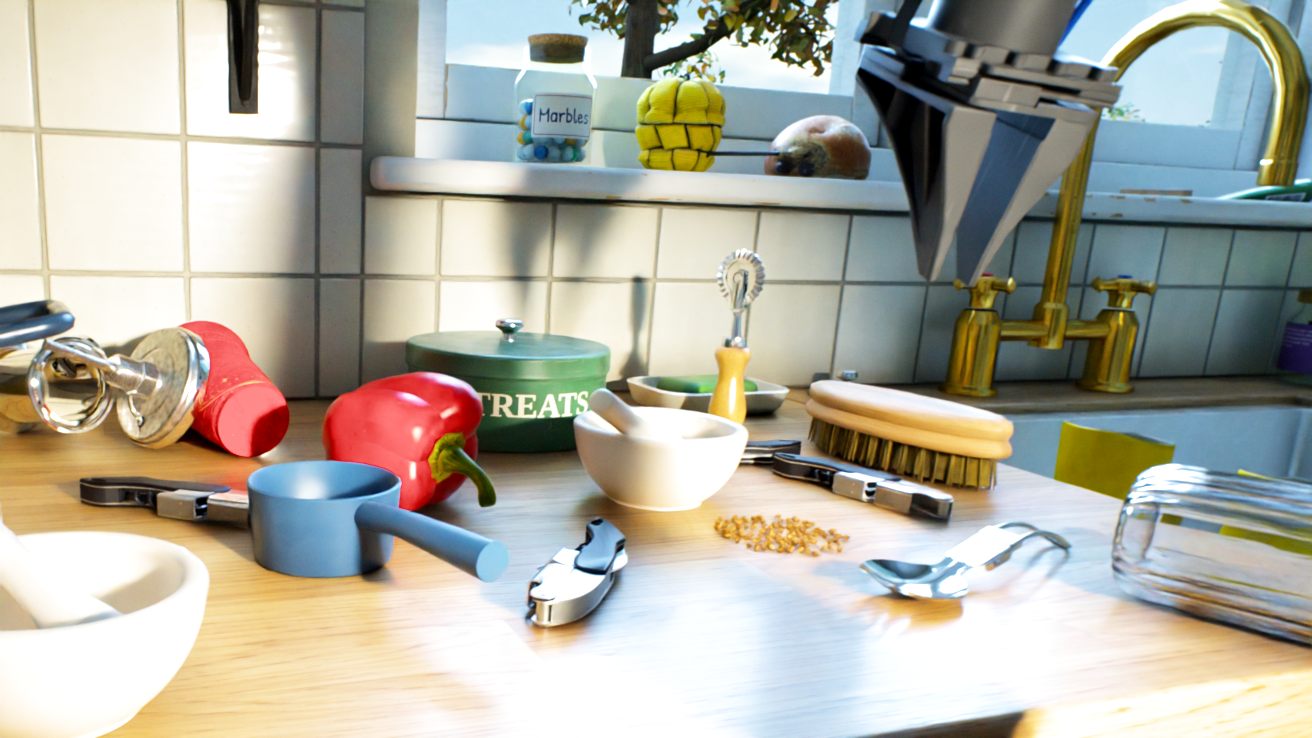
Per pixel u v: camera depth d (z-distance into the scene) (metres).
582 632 0.429
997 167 0.490
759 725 0.357
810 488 0.667
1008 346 1.119
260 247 0.843
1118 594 0.497
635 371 0.981
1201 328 1.205
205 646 0.402
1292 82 0.838
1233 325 1.220
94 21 0.764
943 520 0.605
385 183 0.840
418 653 0.403
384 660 0.396
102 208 0.797
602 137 1.118
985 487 0.676
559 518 0.583
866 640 0.432
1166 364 1.201
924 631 0.444
